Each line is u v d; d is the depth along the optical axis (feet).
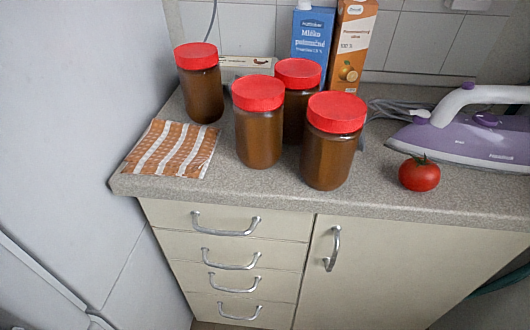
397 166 1.731
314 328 3.218
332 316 2.911
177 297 3.016
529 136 1.590
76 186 1.431
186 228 2.021
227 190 1.557
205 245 2.162
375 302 2.571
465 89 1.531
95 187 1.575
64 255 1.390
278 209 1.605
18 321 1.249
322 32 2.033
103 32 1.534
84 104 1.439
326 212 1.581
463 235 1.760
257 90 1.400
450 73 2.475
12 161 1.088
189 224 1.981
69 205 1.395
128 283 2.006
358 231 1.840
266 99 1.336
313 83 1.561
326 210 1.569
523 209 1.501
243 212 1.821
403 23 2.240
